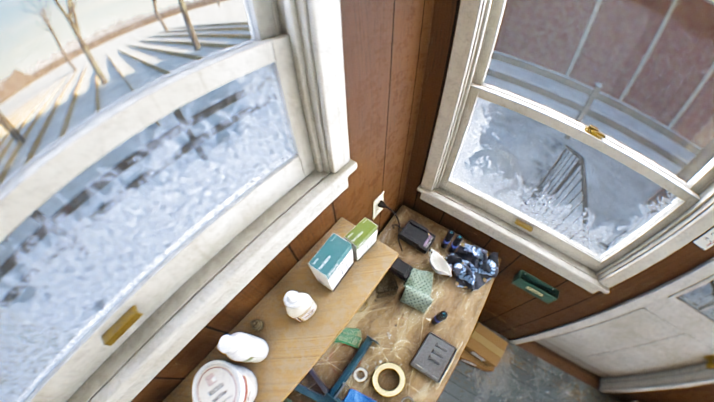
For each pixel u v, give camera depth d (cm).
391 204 104.4
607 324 82.1
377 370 66.7
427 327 77.8
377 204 86.3
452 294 85.7
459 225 103.1
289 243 50.5
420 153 91.3
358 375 67.4
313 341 44.3
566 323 92.6
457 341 73.6
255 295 47.8
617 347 84.3
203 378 31.4
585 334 96.9
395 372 67.8
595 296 71.8
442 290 87.1
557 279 81.8
